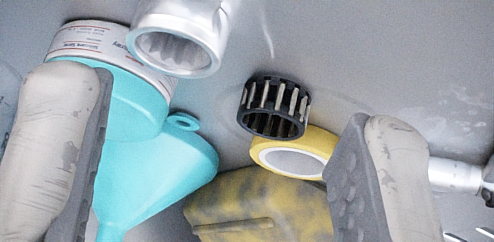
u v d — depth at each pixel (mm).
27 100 87
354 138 101
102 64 259
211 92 311
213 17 227
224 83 299
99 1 257
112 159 349
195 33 232
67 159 81
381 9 220
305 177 350
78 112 87
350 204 98
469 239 432
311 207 379
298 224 370
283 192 368
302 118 279
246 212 378
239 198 379
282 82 286
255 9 239
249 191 374
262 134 298
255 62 275
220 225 399
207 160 366
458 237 446
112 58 261
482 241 431
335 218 104
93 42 262
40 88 88
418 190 94
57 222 75
